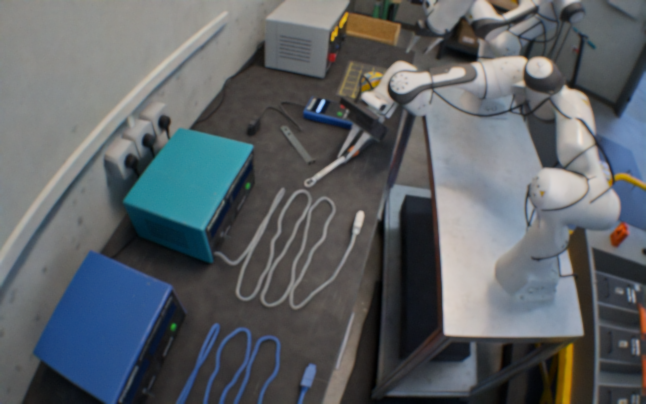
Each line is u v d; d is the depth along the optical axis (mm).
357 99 1070
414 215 1934
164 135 1180
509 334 868
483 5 971
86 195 868
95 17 687
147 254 977
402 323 1631
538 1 929
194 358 815
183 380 777
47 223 738
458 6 959
